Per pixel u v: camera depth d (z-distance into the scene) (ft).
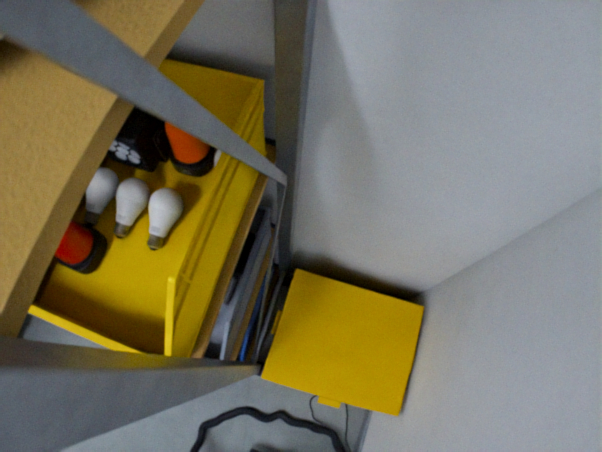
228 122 1.987
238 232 2.070
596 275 1.559
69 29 0.340
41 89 0.586
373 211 2.803
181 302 1.487
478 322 2.668
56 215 0.523
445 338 3.199
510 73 1.305
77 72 0.384
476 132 1.677
